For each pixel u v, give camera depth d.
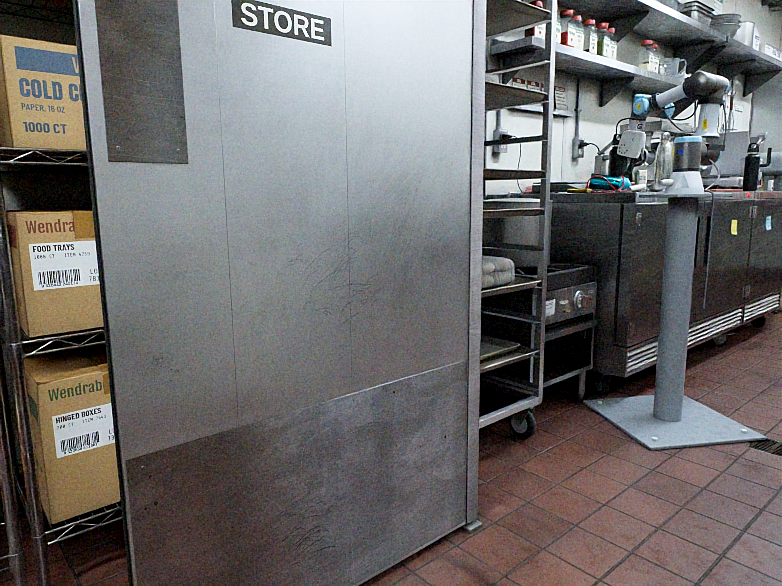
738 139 3.339
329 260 1.102
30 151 1.212
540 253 1.930
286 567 1.120
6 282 1.128
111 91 0.812
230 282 0.970
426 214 1.261
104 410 1.309
